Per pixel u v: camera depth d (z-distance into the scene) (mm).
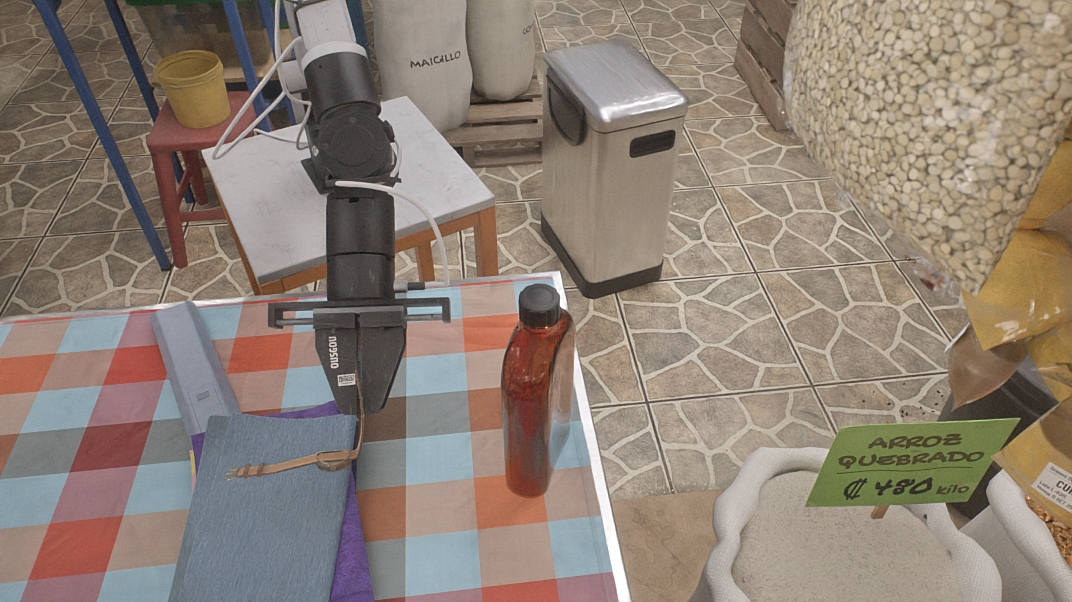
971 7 106
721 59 3316
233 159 1072
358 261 608
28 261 2328
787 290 2238
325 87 628
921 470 868
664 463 1799
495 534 644
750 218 2491
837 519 941
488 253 1069
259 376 771
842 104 128
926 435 825
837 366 2022
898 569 882
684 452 1822
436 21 2355
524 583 613
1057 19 102
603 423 1884
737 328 2124
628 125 1820
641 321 2144
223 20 2486
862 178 128
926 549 900
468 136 2643
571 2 3761
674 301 2204
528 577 616
